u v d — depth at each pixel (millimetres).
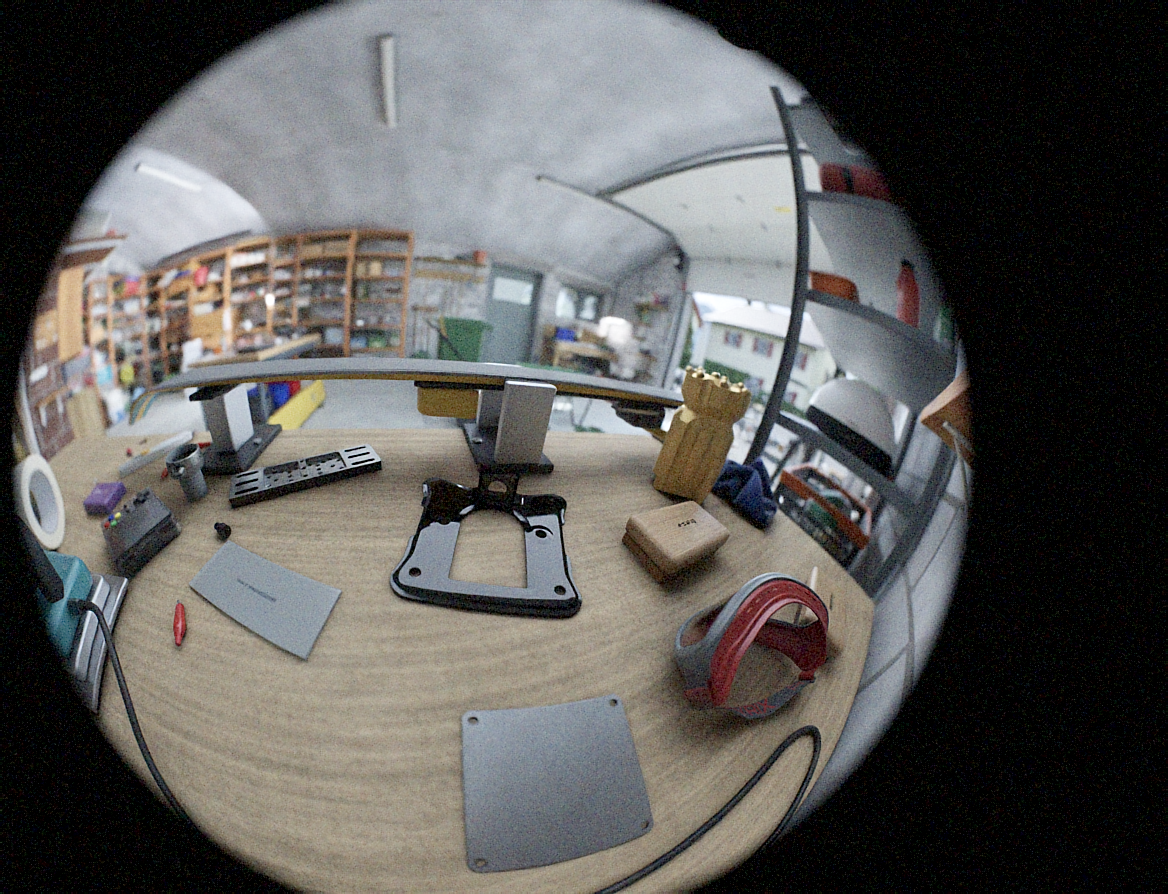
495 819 53
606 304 4783
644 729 97
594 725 103
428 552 210
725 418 270
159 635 70
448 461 353
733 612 105
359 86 649
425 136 1545
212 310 2673
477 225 3262
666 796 52
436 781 71
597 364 5386
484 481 268
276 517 211
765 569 214
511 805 61
